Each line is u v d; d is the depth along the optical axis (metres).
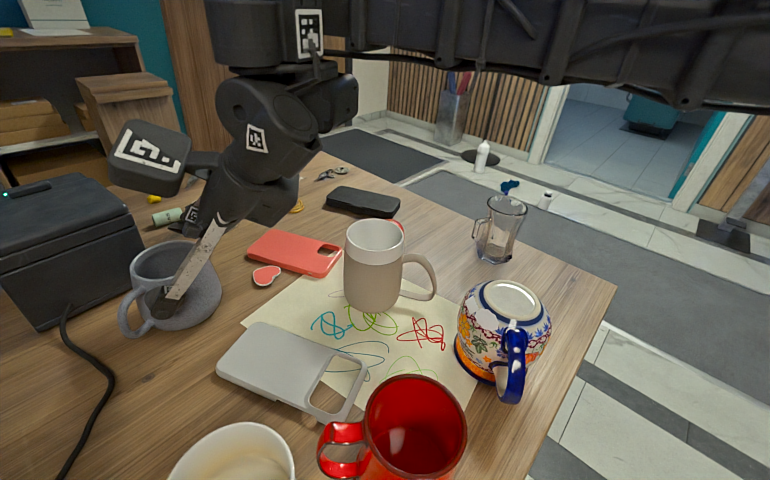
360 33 0.254
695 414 1.162
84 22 1.723
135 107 1.545
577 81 0.235
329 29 0.272
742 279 1.790
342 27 0.266
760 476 1.014
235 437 0.254
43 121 1.592
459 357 0.427
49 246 0.397
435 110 3.419
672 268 1.827
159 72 2.148
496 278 0.565
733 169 2.132
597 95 4.980
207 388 0.382
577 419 1.125
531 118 2.828
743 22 0.157
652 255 1.917
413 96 3.533
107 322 0.448
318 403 0.375
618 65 0.196
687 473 1.010
